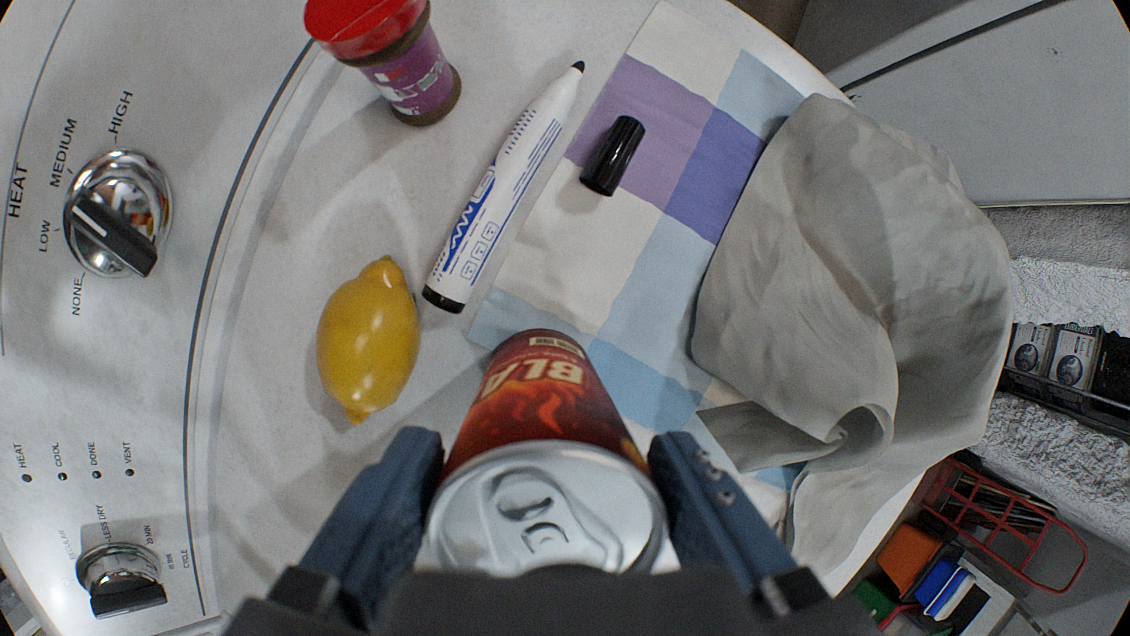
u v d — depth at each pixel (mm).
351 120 165
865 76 598
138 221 85
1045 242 375
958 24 268
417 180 174
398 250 178
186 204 116
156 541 133
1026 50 179
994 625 639
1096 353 578
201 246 133
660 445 92
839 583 248
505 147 158
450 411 192
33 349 51
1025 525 796
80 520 74
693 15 168
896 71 491
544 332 174
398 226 176
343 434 190
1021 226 458
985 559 1252
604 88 172
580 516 75
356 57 89
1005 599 676
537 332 174
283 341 179
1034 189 367
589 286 186
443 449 97
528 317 186
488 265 182
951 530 1604
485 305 184
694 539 63
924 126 558
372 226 175
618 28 167
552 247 182
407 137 170
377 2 77
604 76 172
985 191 529
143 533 122
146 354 118
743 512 61
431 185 174
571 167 177
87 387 84
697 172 182
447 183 175
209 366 161
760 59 174
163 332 126
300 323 179
